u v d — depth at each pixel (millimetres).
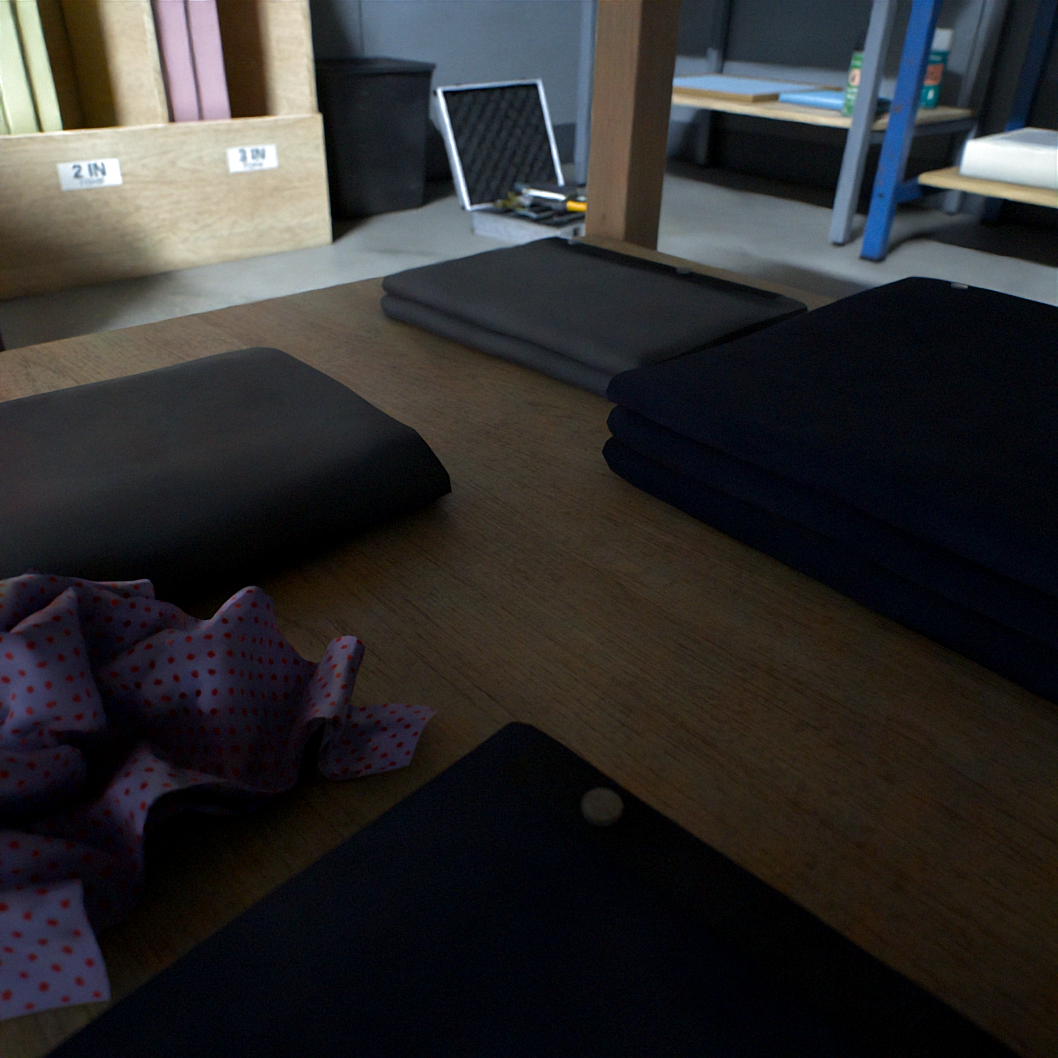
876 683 501
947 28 2719
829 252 2401
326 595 556
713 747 455
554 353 858
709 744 457
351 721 460
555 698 483
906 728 471
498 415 791
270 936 288
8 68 1753
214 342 924
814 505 565
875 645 530
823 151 3122
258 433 640
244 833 402
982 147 2230
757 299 961
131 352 894
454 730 460
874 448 551
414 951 283
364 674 495
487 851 317
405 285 970
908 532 532
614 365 802
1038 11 2462
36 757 354
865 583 550
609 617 546
